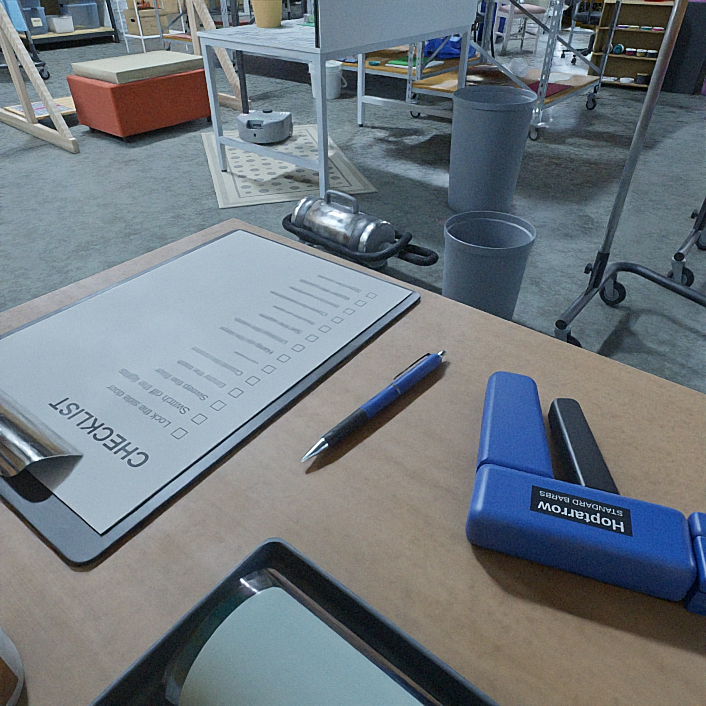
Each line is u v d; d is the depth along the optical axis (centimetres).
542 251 252.5
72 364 38.5
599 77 446.0
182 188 317.3
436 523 28.5
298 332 41.7
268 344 40.4
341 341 40.7
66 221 279.6
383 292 46.4
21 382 37.0
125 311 44.0
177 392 36.1
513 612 24.7
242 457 32.1
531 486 27.1
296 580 25.6
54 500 29.3
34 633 24.0
